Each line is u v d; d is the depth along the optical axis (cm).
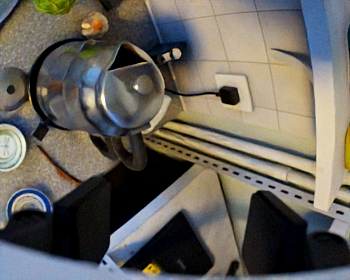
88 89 29.8
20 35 42.3
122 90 29.8
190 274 80.4
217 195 82.5
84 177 59.4
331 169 24.0
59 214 6.5
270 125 53.8
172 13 55.3
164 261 70.4
